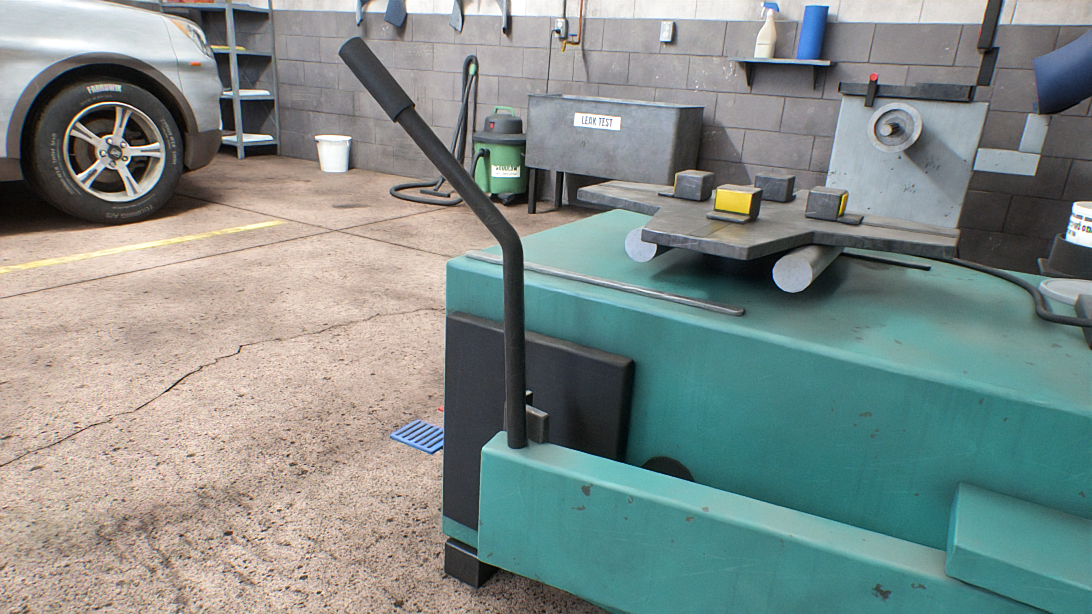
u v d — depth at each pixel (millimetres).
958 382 795
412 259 3368
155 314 2485
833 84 3919
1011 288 1176
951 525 763
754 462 946
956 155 2809
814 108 3999
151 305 2567
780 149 4149
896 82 3762
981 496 788
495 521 943
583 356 1008
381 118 5681
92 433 1714
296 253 3345
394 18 5228
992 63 2881
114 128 3535
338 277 3025
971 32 3544
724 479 975
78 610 1184
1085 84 2136
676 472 1007
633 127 4049
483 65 5062
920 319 988
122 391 1927
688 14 4230
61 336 2255
